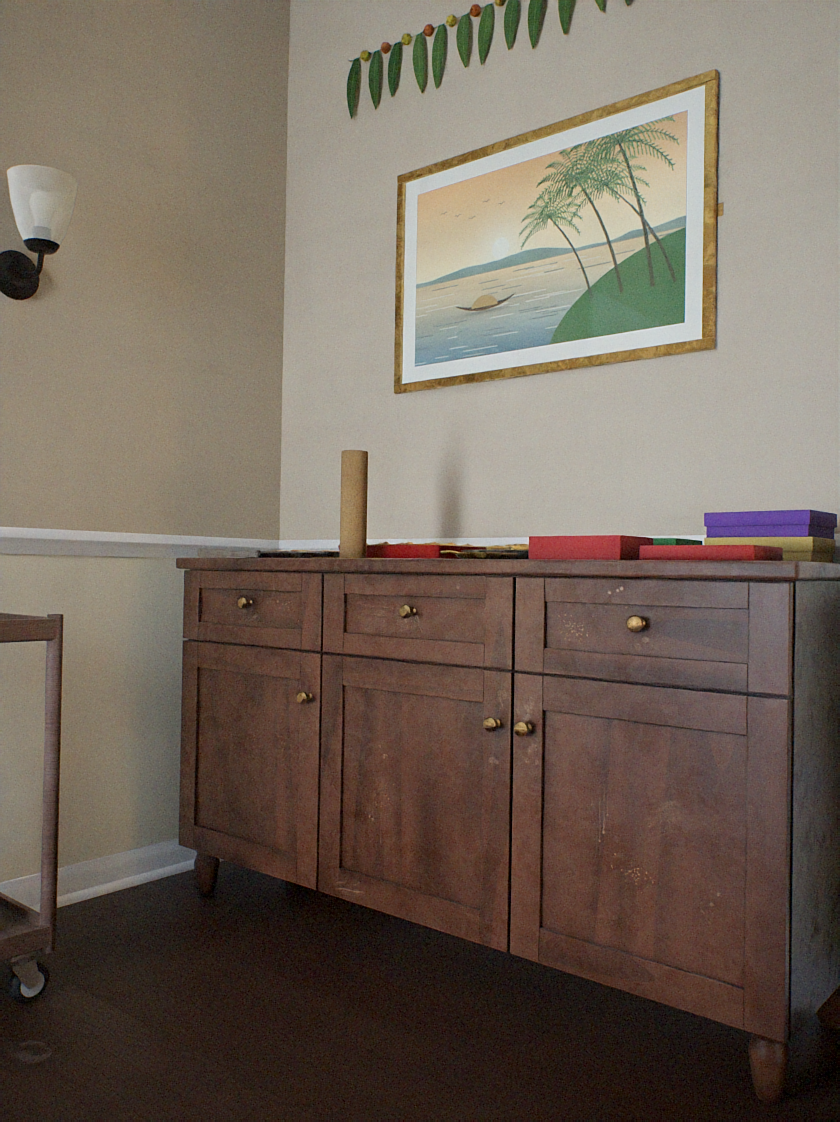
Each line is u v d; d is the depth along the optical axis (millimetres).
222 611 2321
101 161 2399
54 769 1790
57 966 1950
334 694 2057
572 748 1686
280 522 2871
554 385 2261
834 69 1865
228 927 2177
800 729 1475
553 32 2285
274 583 2190
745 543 1739
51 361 2297
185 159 2599
